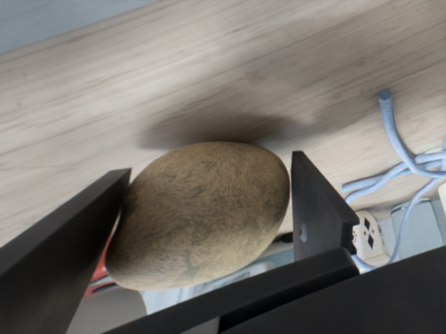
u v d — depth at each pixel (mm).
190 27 84
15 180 108
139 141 106
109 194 89
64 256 72
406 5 83
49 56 93
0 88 91
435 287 51
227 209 96
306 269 59
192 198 93
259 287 55
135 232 88
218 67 87
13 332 62
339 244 68
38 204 124
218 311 50
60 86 89
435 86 131
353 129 146
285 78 97
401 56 104
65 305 79
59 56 92
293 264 61
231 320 50
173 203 91
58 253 69
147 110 94
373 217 337
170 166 98
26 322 65
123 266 87
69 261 75
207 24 83
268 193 108
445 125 178
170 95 91
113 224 97
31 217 131
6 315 59
